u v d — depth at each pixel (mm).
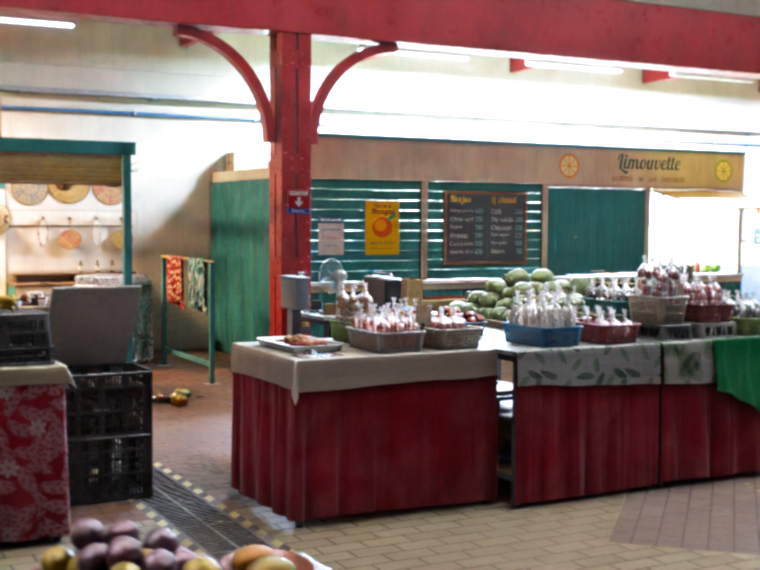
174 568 1926
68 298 6374
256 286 12586
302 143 10616
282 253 10587
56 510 5586
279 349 6282
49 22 11427
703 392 6954
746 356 7076
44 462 5564
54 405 5570
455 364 6276
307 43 10581
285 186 10561
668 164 14302
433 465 6253
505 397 9245
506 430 7329
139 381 6490
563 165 13547
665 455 6828
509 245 13282
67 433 6352
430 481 6248
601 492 6619
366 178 12334
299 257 10670
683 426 6897
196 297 11237
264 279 12374
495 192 13140
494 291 8084
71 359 6680
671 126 16944
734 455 7113
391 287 7940
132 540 1941
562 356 6431
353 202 12319
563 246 13637
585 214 13762
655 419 6788
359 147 12273
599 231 13877
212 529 5894
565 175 13569
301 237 10667
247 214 12774
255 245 12583
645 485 6764
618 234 14017
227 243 13362
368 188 12394
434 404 6240
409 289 8497
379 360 6056
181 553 2007
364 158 12309
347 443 6012
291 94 10536
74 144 10093
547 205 13488
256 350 6299
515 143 13177
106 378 6692
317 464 5925
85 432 6392
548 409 6416
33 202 12857
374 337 6164
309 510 5928
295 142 10596
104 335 6657
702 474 6953
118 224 13312
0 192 12674
